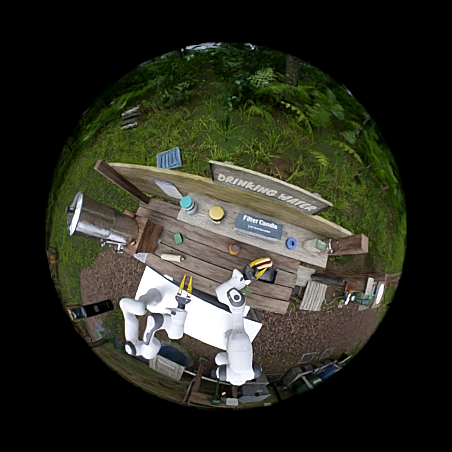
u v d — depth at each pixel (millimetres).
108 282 1536
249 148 2078
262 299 811
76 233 271
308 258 485
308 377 610
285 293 814
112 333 1229
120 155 2299
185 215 543
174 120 2269
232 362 302
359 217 1714
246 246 911
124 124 2418
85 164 2327
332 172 1896
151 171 469
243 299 539
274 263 875
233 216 538
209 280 854
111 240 506
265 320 1424
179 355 1182
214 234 936
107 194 1993
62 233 1794
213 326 875
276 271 829
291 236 512
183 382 853
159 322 442
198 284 847
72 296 1272
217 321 887
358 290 460
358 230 1680
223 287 604
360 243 297
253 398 468
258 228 457
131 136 2322
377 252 1528
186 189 561
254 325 870
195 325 876
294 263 869
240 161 1973
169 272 868
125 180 677
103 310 1142
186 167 2045
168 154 2148
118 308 1421
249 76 1565
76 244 1706
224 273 865
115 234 511
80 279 1481
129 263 1638
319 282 948
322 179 1878
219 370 302
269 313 1449
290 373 976
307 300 991
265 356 1240
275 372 1094
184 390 637
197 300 936
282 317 1422
